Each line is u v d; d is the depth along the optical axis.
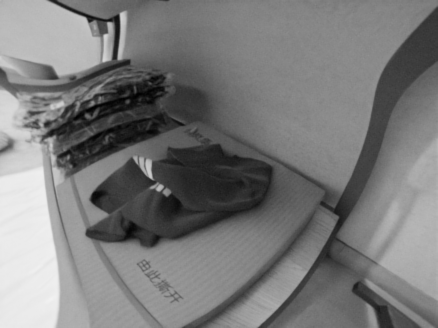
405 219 0.321
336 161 0.433
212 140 0.438
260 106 0.521
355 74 0.305
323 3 0.273
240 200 0.290
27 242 0.442
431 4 0.222
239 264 0.224
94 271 0.178
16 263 0.403
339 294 0.406
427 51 0.188
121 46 0.915
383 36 0.244
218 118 0.641
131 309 0.152
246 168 0.349
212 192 0.288
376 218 0.380
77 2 0.536
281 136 0.515
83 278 0.165
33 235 0.458
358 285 0.396
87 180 0.306
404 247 0.343
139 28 0.728
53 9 0.950
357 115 0.349
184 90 0.695
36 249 0.427
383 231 0.368
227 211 0.277
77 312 0.201
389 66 0.206
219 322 0.212
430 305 0.363
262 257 0.233
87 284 0.161
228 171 0.321
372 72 0.272
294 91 0.438
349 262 0.473
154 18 0.629
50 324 0.322
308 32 0.330
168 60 0.686
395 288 0.389
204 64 0.584
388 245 0.366
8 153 0.801
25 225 0.482
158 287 0.188
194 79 0.640
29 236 0.455
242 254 0.236
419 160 0.271
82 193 0.280
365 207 0.405
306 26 0.323
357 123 0.357
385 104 0.229
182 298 0.181
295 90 0.435
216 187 0.291
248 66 0.490
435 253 0.317
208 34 0.518
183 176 0.283
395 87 0.210
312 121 0.439
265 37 0.415
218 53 0.531
